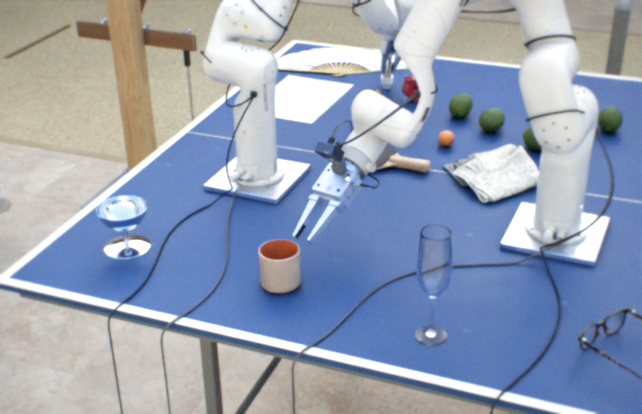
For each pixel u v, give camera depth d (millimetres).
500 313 1753
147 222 2074
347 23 5645
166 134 4307
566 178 1872
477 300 1790
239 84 2088
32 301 3159
